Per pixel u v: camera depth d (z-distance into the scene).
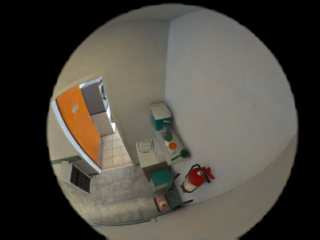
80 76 0.652
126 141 1.615
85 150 1.469
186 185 0.788
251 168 0.364
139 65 0.919
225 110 0.475
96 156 1.916
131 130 1.503
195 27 0.422
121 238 0.166
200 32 0.414
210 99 0.561
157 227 0.364
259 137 0.316
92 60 0.622
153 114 1.116
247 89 0.322
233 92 0.397
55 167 1.027
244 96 0.348
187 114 0.868
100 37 0.474
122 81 0.962
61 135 0.880
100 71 0.753
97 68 0.718
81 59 0.524
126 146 1.680
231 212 0.159
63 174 0.904
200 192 0.921
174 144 0.979
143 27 0.609
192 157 0.952
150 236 0.205
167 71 1.046
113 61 0.760
